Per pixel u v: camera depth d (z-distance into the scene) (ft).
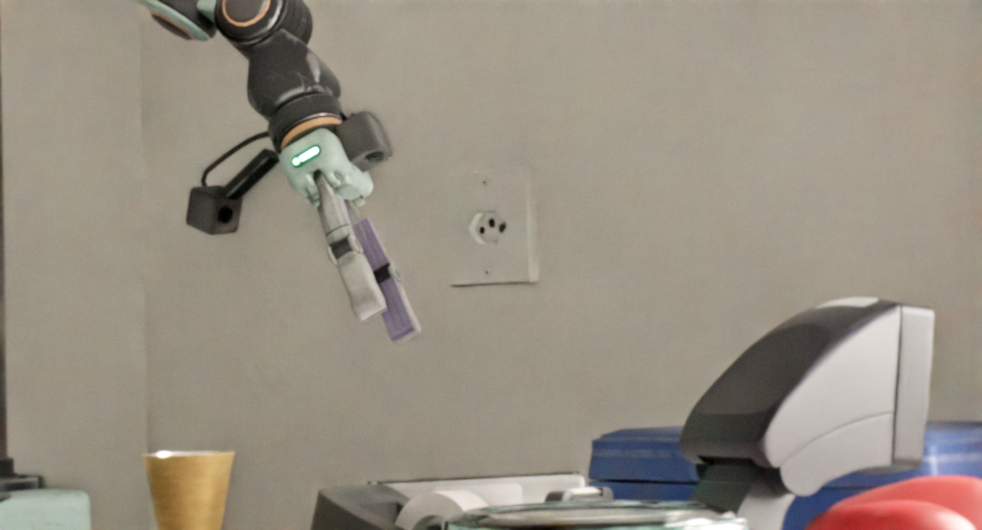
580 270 5.672
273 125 4.589
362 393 6.199
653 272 5.511
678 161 5.467
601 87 5.639
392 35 6.153
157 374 6.807
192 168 6.719
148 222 6.855
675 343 5.459
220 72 6.642
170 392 6.763
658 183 5.507
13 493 4.903
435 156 6.030
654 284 5.508
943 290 4.954
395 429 6.107
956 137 4.941
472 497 3.726
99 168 6.779
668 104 5.492
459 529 3.149
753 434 3.549
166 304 6.786
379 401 6.152
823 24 5.188
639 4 5.562
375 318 6.171
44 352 6.609
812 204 5.196
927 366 3.644
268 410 6.461
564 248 5.710
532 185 5.773
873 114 5.089
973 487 3.081
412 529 3.750
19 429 6.536
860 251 5.104
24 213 6.594
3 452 5.064
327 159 4.482
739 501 3.567
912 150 5.017
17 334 6.552
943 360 4.950
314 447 6.325
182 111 6.757
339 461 6.254
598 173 5.639
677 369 5.453
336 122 4.581
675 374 5.457
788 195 5.243
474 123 5.935
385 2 6.175
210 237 6.655
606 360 5.606
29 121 6.625
